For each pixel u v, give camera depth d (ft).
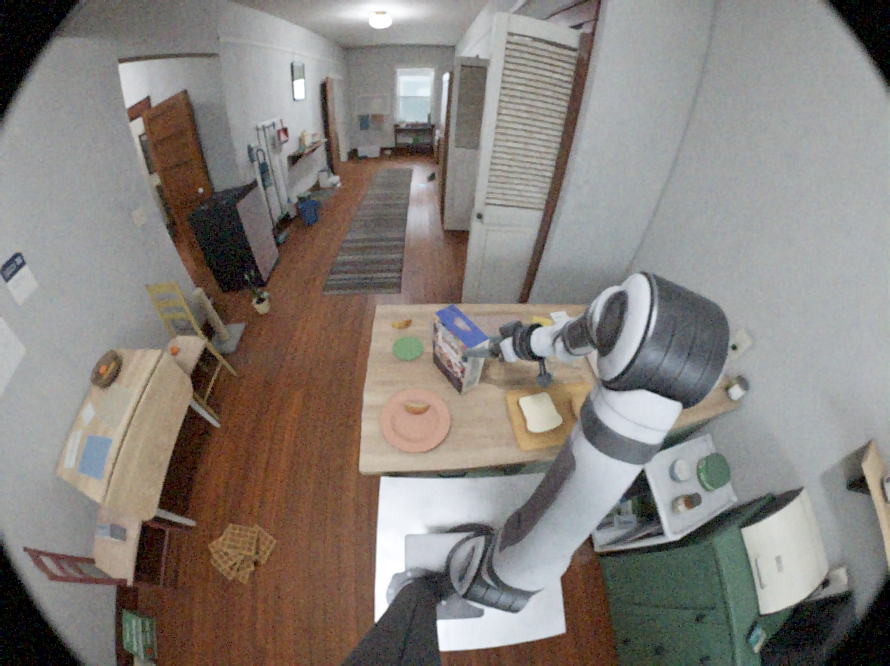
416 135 20.457
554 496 0.536
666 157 3.280
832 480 0.931
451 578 0.952
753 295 2.343
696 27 1.532
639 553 2.654
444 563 1.068
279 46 6.290
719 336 0.337
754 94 1.451
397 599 0.614
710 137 2.464
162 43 1.854
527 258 5.484
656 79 2.358
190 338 4.392
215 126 5.384
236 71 4.809
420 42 13.508
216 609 2.200
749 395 2.384
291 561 3.235
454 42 13.278
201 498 3.528
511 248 5.276
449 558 1.083
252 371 5.723
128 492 1.799
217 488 3.764
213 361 5.745
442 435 2.152
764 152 1.693
